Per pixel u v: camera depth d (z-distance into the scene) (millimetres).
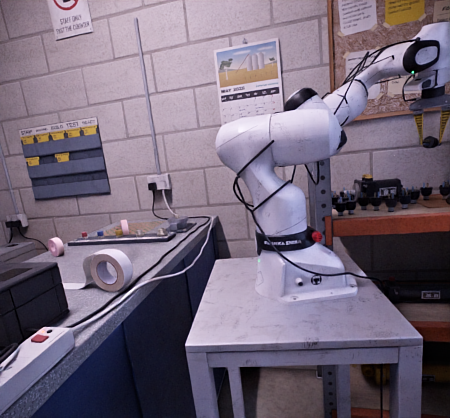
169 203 1607
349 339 471
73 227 1778
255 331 521
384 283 1414
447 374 1274
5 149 1754
